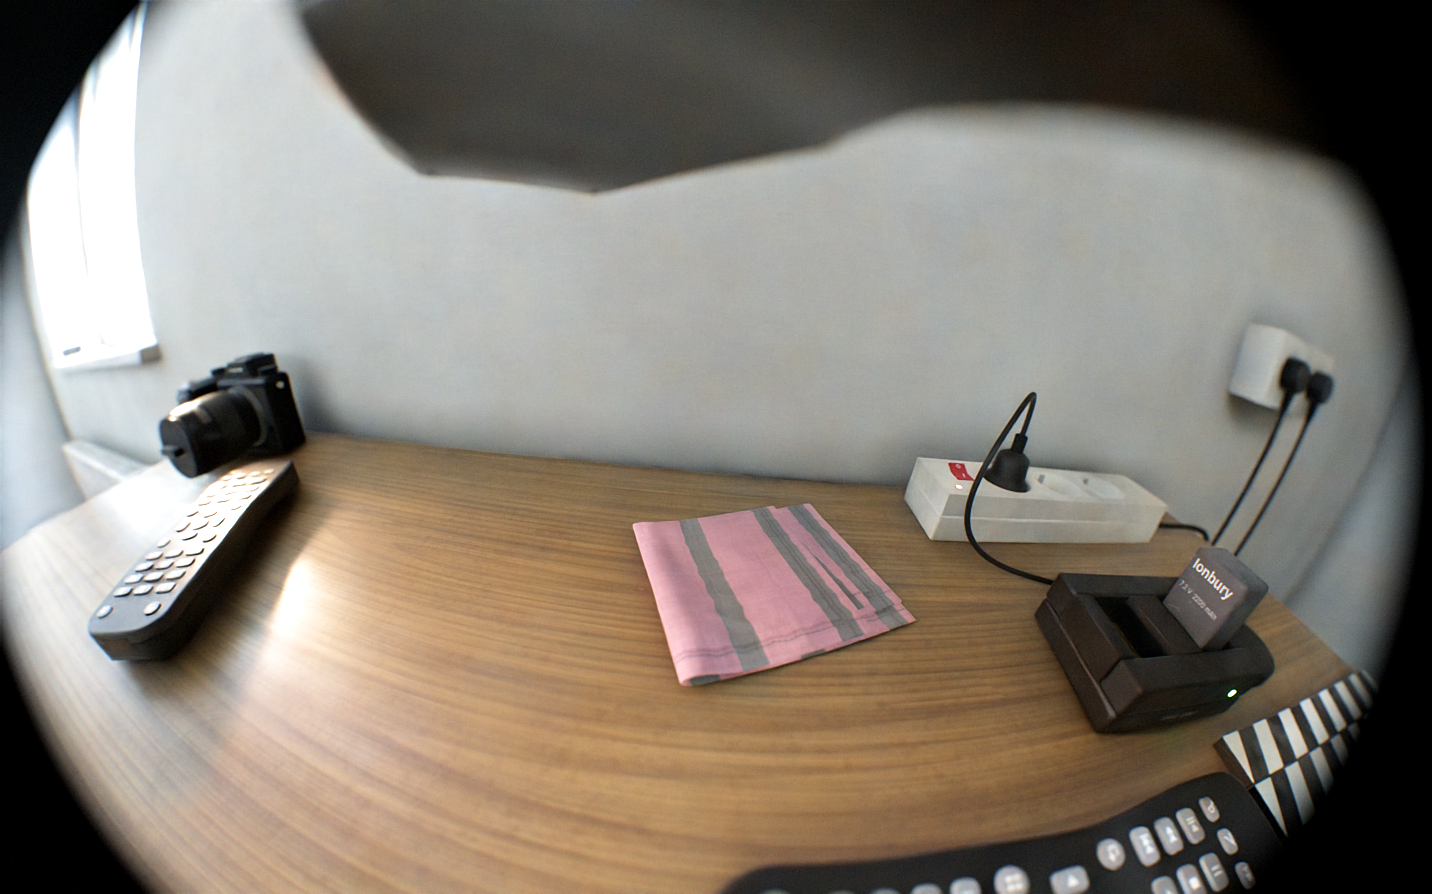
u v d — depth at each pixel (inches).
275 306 12.10
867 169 9.02
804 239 10.06
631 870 3.18
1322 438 8.90
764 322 11.16
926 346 10.89
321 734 3.84
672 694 5.63
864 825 3.66
